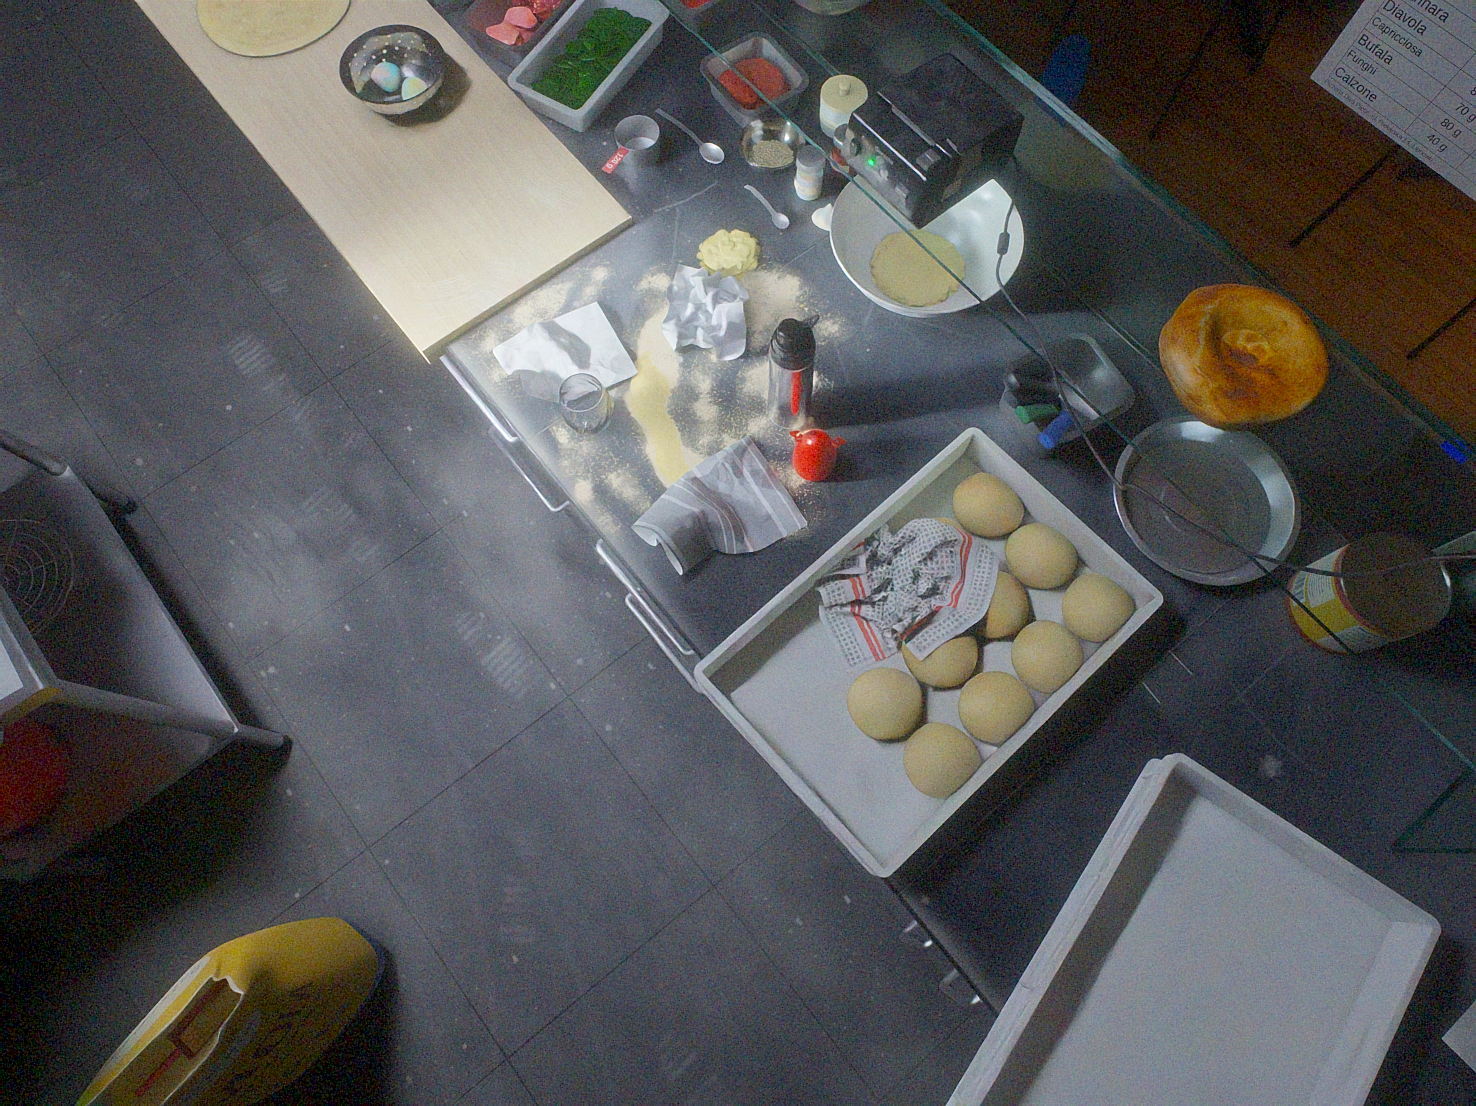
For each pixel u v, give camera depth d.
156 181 2.842
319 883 2.173
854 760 1.351
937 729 1.332
